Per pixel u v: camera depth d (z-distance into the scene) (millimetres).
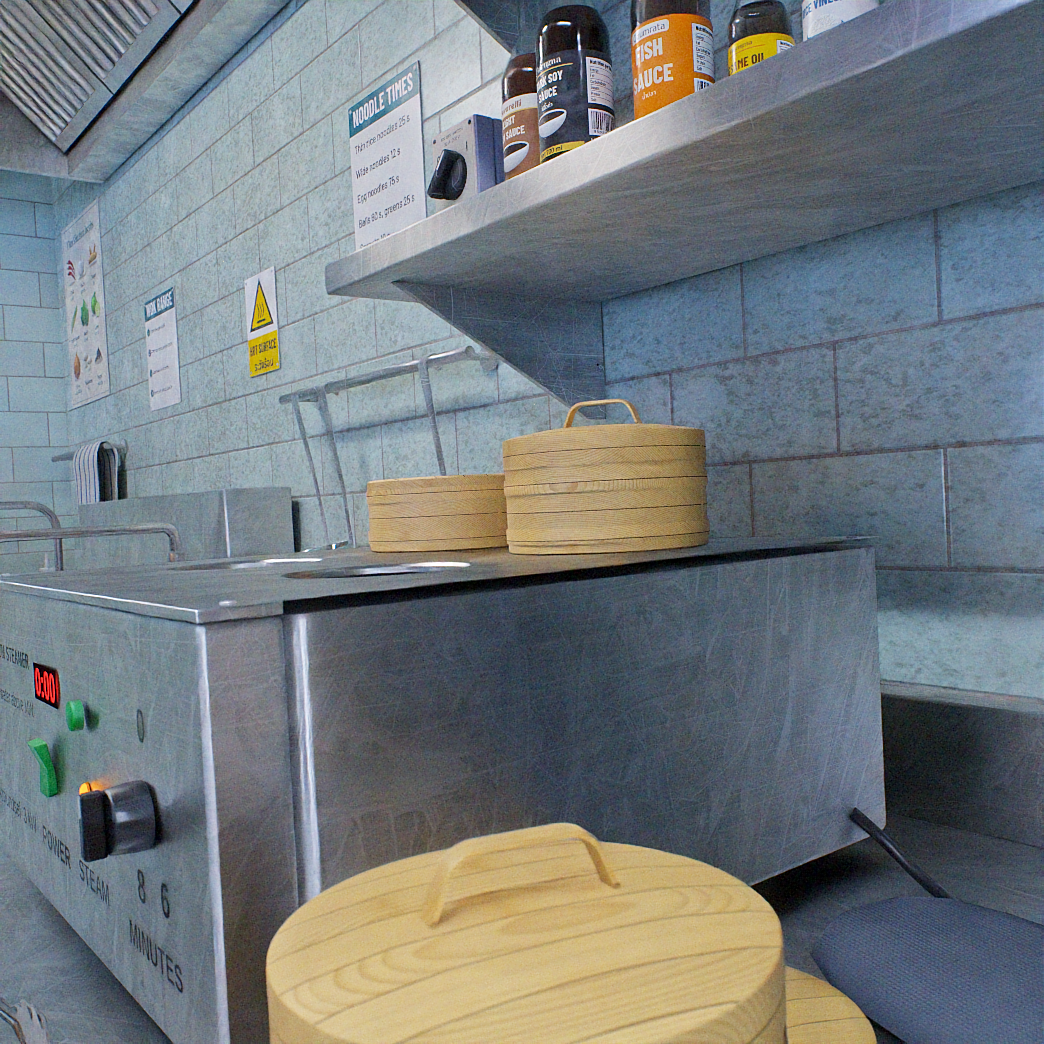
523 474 727
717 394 1014
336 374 1642
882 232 861
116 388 2569
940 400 828
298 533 1787
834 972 538
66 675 611
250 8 1706
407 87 1421
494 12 1049
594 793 567
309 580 582
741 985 261
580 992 255
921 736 815
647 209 775
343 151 1583
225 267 1975
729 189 734
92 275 2663
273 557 914
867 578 726
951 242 813
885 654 882
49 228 2943
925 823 814
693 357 1036
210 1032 447
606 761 572
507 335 1055
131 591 568
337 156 1599
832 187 742
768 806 657
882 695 841
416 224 882
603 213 779
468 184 1157
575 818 558
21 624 702
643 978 261
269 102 1780
